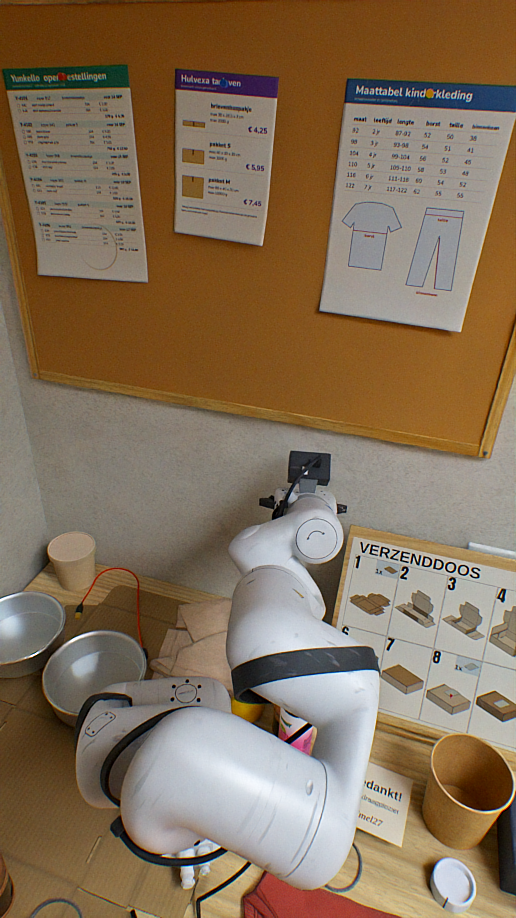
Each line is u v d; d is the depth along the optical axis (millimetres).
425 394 881
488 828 811
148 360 1010
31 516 1277
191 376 999
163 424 1083
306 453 906
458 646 965
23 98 848
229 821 395
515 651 942
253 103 756
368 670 487
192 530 1198
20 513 1236
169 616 1207
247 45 726
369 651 500
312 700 474
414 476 970
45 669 1019
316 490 962
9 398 1133
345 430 952
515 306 779
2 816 857
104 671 1083
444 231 760
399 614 989
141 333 987
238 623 495
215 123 783
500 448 897
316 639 485
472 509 966
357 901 780
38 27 794
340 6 677
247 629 483
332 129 743
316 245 822
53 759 935
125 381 1049
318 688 472
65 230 935
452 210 745
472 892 774
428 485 970
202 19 728
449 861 805
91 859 812
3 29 810
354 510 1043
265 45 720
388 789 882
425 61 678
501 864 807
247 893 784
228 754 407
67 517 1303
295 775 418
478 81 671
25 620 1185
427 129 710
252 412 991
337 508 942
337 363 901
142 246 906
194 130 796
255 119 765
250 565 736
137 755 416
